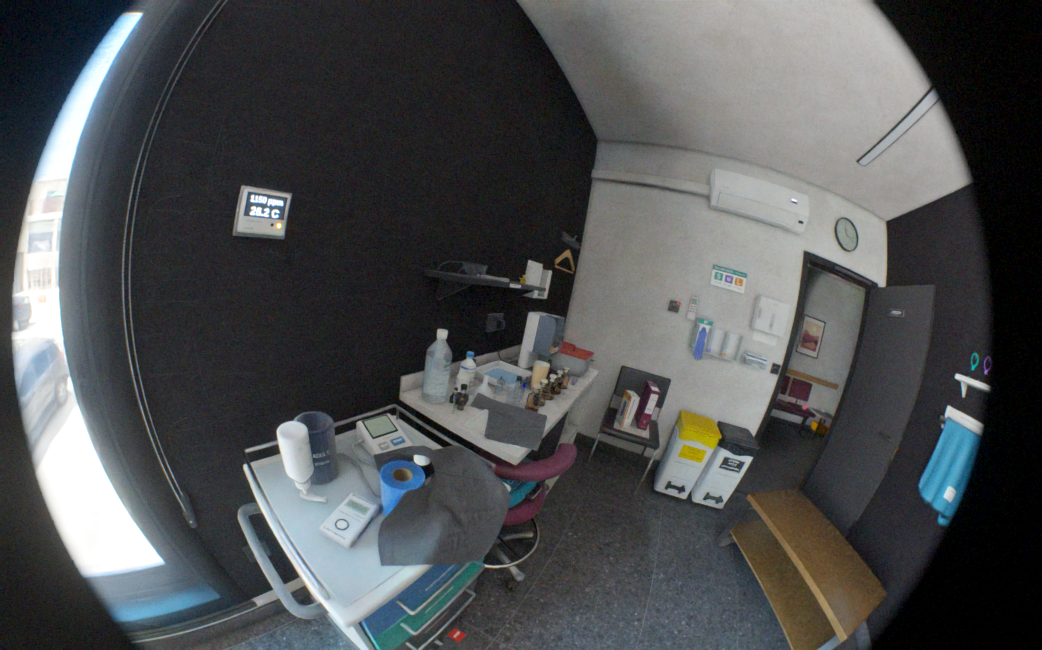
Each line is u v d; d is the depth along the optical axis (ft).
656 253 6.461
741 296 5.366
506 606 2.680
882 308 2.398
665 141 5.702
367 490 1.576
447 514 1.492
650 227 6.471
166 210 0.731
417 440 2.321
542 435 2.698
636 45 2.843
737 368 5.489
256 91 0.927
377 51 1.504
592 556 3.754
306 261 1.779
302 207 1.616
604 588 3.027
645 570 3.321
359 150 1.841
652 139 5.855
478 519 1.583
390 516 1.259
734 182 4.642
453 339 3.669
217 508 1.169
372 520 1.340
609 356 7.289
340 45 1.223
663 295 6.456
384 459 1.544
